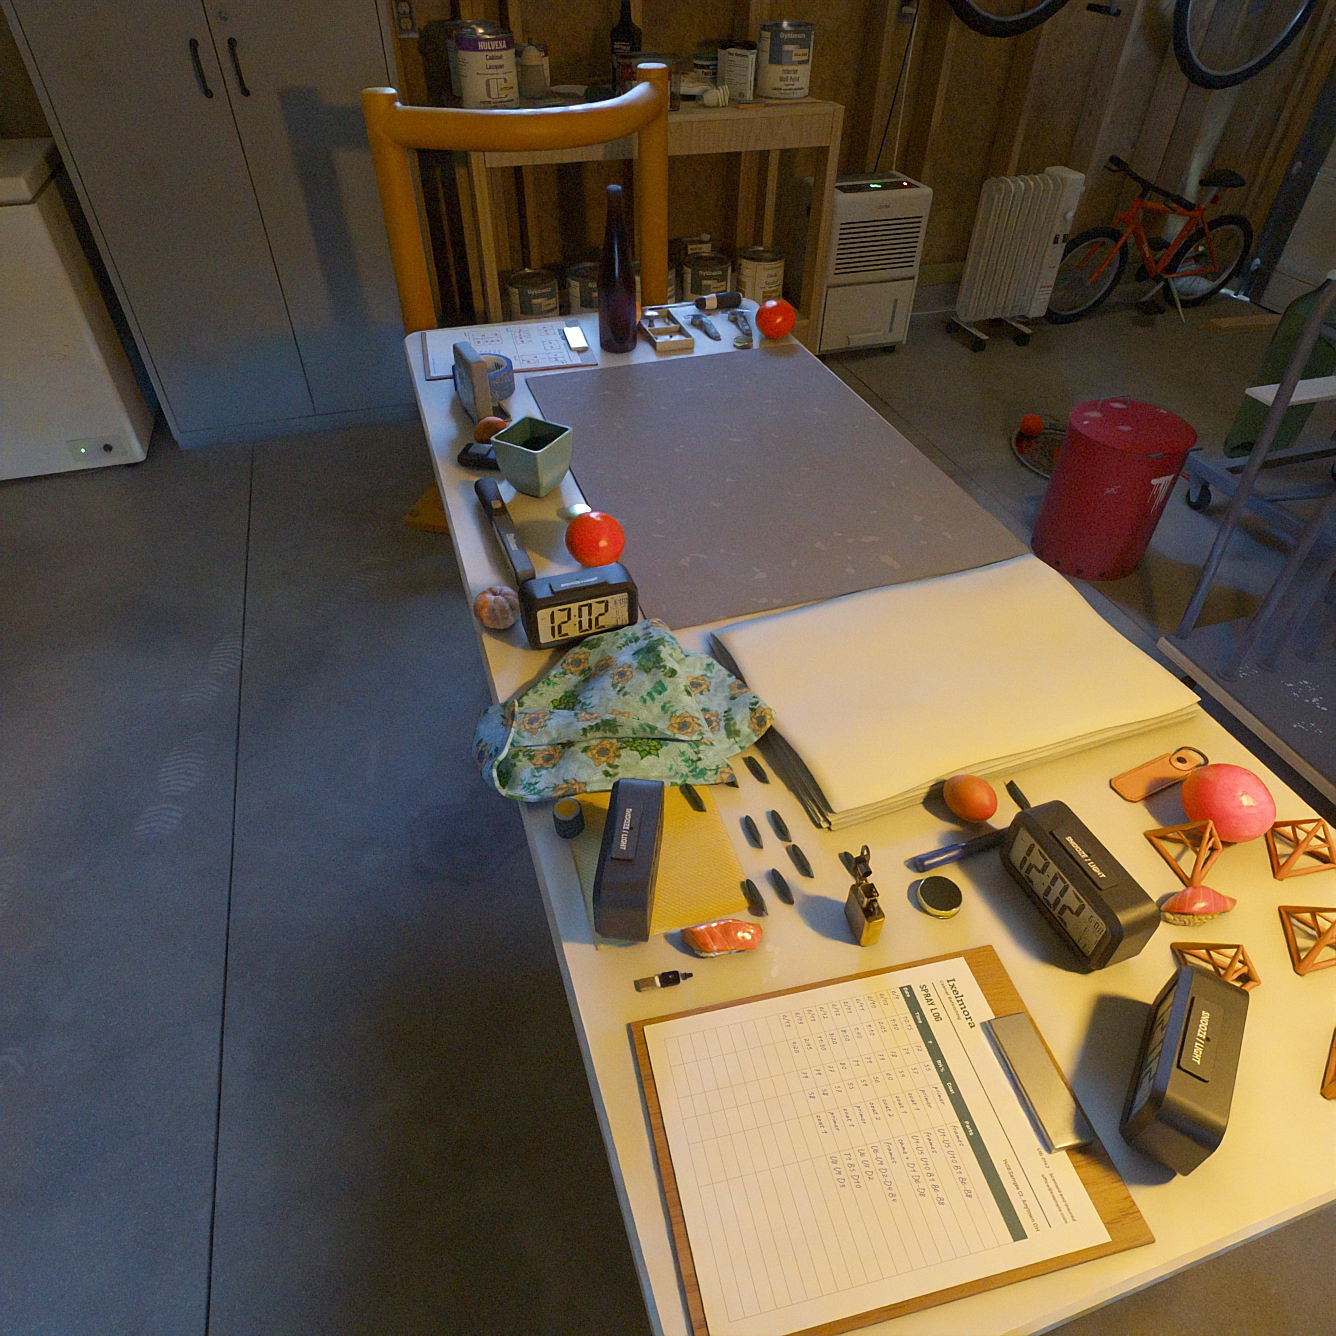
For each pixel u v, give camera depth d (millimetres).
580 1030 708
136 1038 1447
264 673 2108
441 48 2921
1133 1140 625
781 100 2750
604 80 2926
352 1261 1217
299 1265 1213
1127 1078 681
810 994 724
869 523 1258
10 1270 1205
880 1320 562
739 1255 586
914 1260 585
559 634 1039
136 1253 1222
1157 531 2611
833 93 3388
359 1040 1448
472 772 1883
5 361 2501
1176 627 2275
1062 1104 654
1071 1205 611
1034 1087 663
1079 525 2341
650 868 727
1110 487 2241
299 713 2009
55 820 1776
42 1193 1276
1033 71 3432
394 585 2374
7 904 1631
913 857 833
